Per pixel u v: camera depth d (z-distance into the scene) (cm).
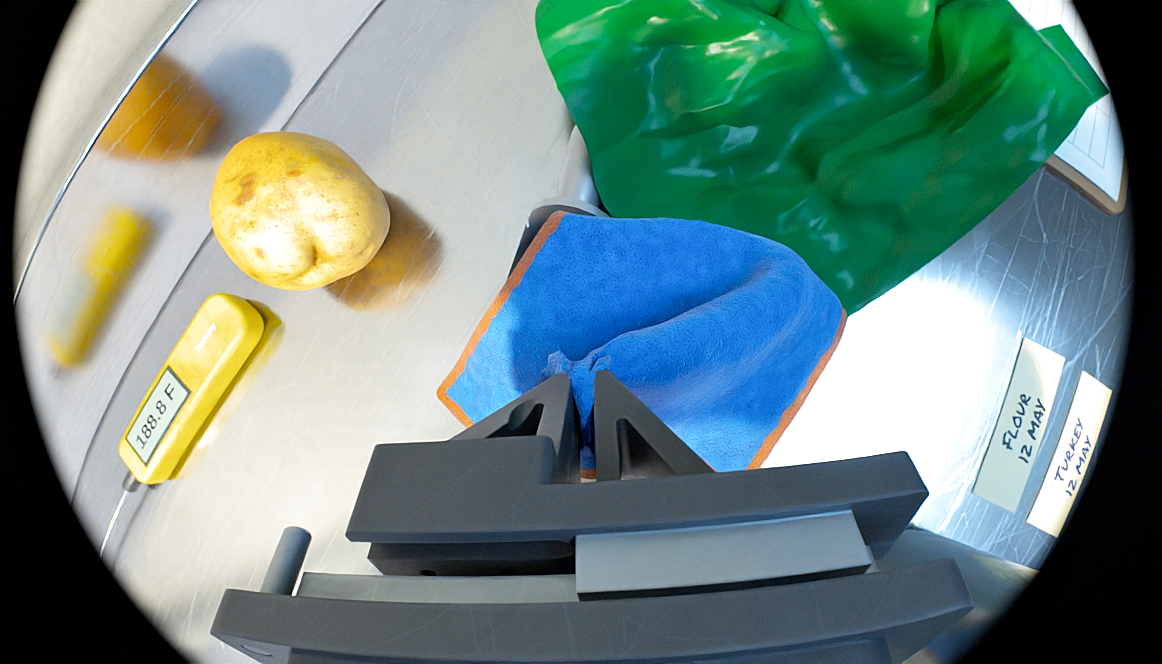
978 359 19.7
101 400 24.3
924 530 18.3
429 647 5.5
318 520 21.8
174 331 25.6
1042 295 19.9
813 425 20.1
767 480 6.9
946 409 19.4
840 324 20.2
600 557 6.5
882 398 20.0
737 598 5.6
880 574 5.5
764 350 17.3
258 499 22.4
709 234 20.2
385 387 23.1
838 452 19.7
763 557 6.2
